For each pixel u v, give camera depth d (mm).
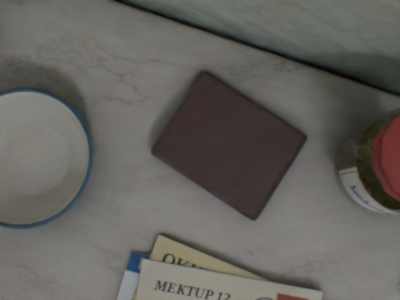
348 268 443
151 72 464
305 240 446
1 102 433
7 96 430
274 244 446
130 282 440
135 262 442
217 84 443
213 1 406
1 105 436
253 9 394
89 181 454
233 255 445
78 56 466
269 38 445
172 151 437
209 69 464
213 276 434
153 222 449
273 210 449
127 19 470
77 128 436
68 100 462
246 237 447
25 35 469
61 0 473
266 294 432
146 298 433
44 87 463
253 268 444
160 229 448
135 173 454
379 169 340
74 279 444
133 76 464
